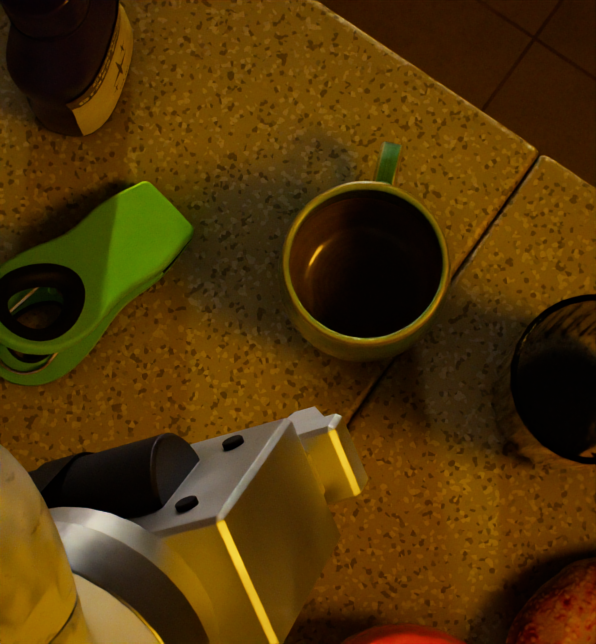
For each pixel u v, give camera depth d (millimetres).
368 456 716
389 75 739
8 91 741
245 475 419
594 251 727
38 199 734
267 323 725
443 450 716
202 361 723
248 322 725
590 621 672
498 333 722
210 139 736
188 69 741
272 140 736
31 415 721
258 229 730
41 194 734
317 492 455
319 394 720
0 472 324
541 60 1676
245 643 407
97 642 352
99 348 724
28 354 724
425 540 710
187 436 718
